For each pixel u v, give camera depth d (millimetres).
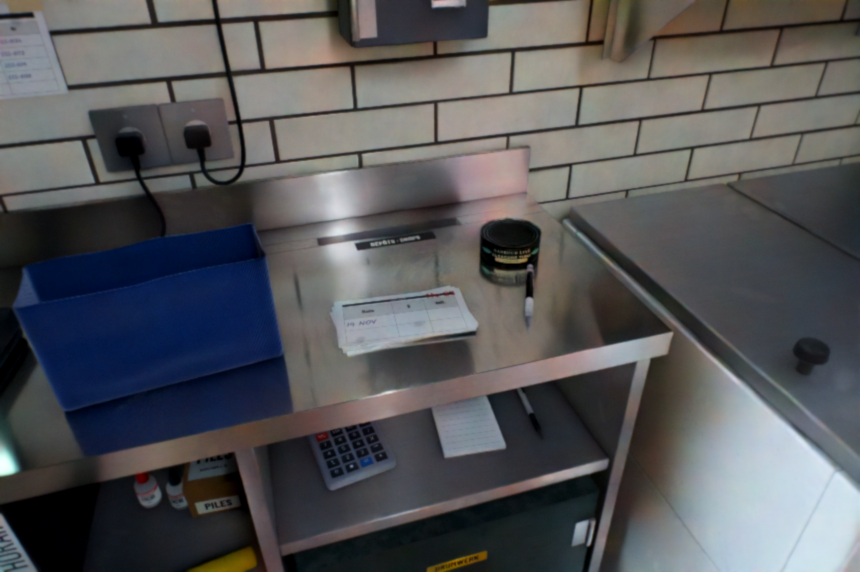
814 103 1134
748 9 991
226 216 906
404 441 897
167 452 590
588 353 689
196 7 766
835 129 1187
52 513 844
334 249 884
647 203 1043
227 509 994
